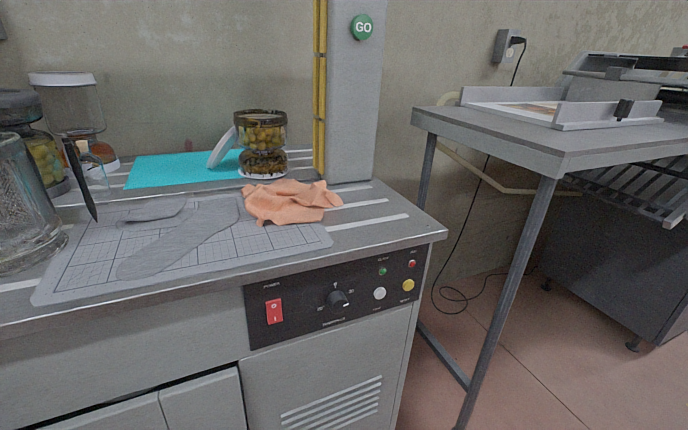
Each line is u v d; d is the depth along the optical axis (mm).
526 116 763
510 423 1042
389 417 789
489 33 1119
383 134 1119
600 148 571
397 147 1168
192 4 752
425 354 1263
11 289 365
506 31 1100
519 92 1000
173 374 461
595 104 716
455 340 1333
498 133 648
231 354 490
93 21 695
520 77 1265
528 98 1028
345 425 709
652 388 1180
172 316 419
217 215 535
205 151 856
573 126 686
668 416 1089
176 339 437
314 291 499
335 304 499
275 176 704
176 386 464
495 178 1466
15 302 349
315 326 534
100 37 711
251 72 865
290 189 605
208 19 777
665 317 1188
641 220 1212
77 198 576
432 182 1315
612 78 947
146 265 408
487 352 818
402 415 1047
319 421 667
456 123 749
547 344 1338
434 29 1029
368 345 624
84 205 562
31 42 670
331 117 619
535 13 1163
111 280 384
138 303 371
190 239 465
